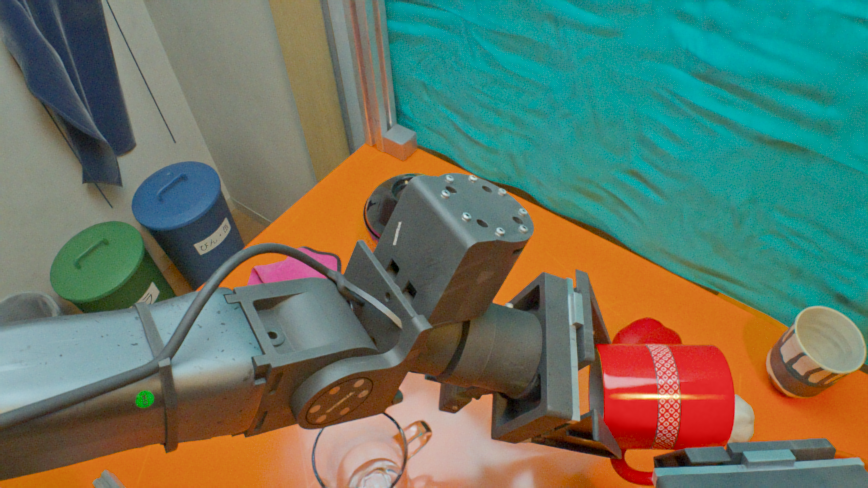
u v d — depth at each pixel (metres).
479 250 0.260
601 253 0.716
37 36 0.985
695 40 0.483
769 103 0.471
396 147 0.819
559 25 0.566
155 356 0.201
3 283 1.290
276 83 1.195
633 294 0.675
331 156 1.180
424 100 0.779
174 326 0.222
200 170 1.462
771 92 0.463
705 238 0.624
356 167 0.830
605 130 0.620
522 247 0.290
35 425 0.171
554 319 0.343
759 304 0.645
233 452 0.563
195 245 1.445
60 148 1.280
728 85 0.487
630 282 0.686
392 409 0.591
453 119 0.771
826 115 0.447
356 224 0.758
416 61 0.731
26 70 1.007
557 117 0.649
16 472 0.179
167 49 1.398
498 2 0.582
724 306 0.659
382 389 0.280
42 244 1.346
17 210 1.247
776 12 0.417
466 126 0.756
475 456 0.556
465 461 0.553
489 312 0.328
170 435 0.214
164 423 0.211
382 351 0.285
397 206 0.290
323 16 0.876
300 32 0.942
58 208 1.346
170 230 1.373
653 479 0.231
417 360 0.317
